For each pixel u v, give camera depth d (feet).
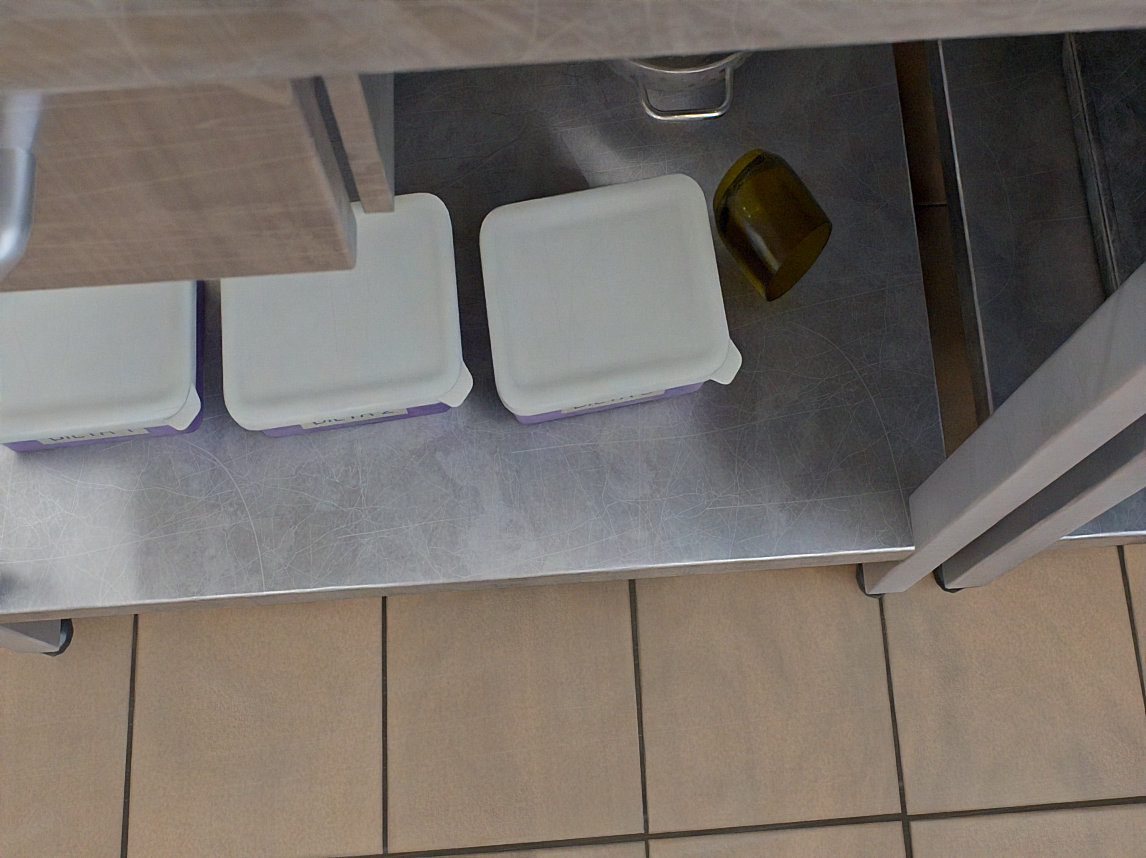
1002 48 3.406
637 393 2.911
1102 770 3.504
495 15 0.817
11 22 0.788
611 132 3.328
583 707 3.542
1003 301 3.207
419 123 3.332
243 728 3.517
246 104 1.047
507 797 3.474
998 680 3.568
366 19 0.812
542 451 3.090
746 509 3.054
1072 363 2.089
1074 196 3.288
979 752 3.514
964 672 3.573
